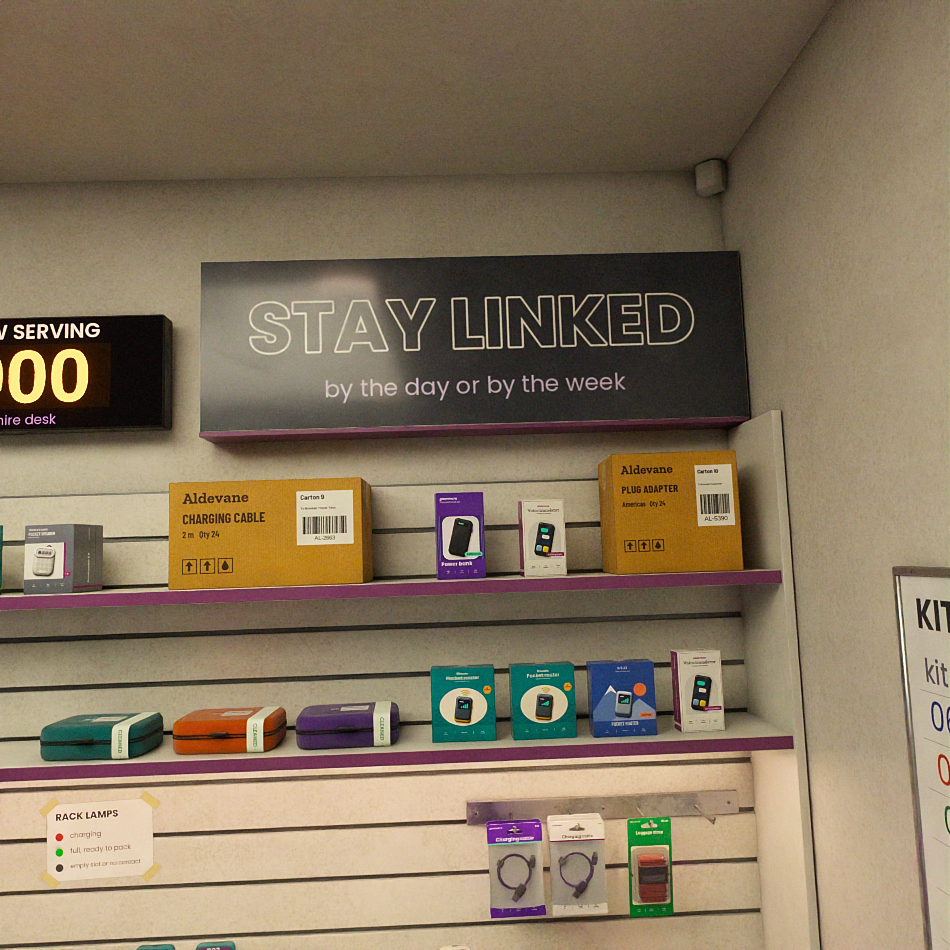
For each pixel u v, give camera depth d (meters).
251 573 1.477
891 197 1.117
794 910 1.466
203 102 1.479
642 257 1.682
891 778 1.162
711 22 1.300
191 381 1.728
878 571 1.181
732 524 1.509
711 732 1.493
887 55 1.116
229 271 1.653
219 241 1.762
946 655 1.003
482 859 1.621
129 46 1.312
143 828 1.608
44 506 1.670
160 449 1.711
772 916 1.571
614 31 1.315
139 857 1.602
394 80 1.430
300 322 1.646
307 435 1.644
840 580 1.298
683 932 1.618
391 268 1.664
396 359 1.644
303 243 1.767
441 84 1.447
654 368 1.658
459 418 1.635
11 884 1.591
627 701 1.490
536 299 1.666
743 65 1.420
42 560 1.497
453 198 1.788
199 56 1.344
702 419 1.648
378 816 1.624
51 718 1.626
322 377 1.636
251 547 1.482
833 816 1.348
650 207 1.799
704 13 1.278
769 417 1.512
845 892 1.313
